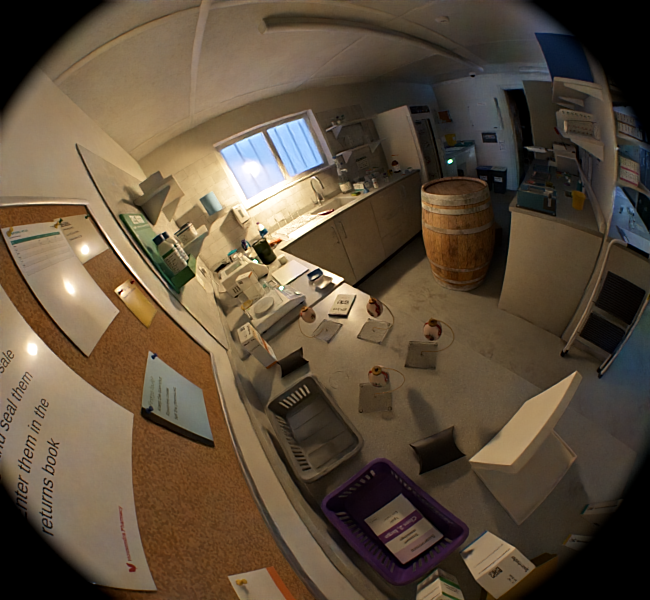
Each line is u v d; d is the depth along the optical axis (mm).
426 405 443
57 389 84
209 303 1058
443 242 1478
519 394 332
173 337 428
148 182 716
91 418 107
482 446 302
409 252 2504
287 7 316
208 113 1238
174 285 643
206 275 1586
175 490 137
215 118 1405
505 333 1224
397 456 379
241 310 1168
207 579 51
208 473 208
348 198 2120
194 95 831
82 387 119
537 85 622
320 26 491
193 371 412
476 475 261
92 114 340
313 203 2204
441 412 412
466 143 2817
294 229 1950
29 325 76
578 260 604
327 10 381
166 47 288
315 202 2300
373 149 2346
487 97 1791
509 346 1140
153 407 215
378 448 412
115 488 75
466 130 2645
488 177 2731
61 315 131
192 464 198
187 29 248
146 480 116
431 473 315
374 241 2202
